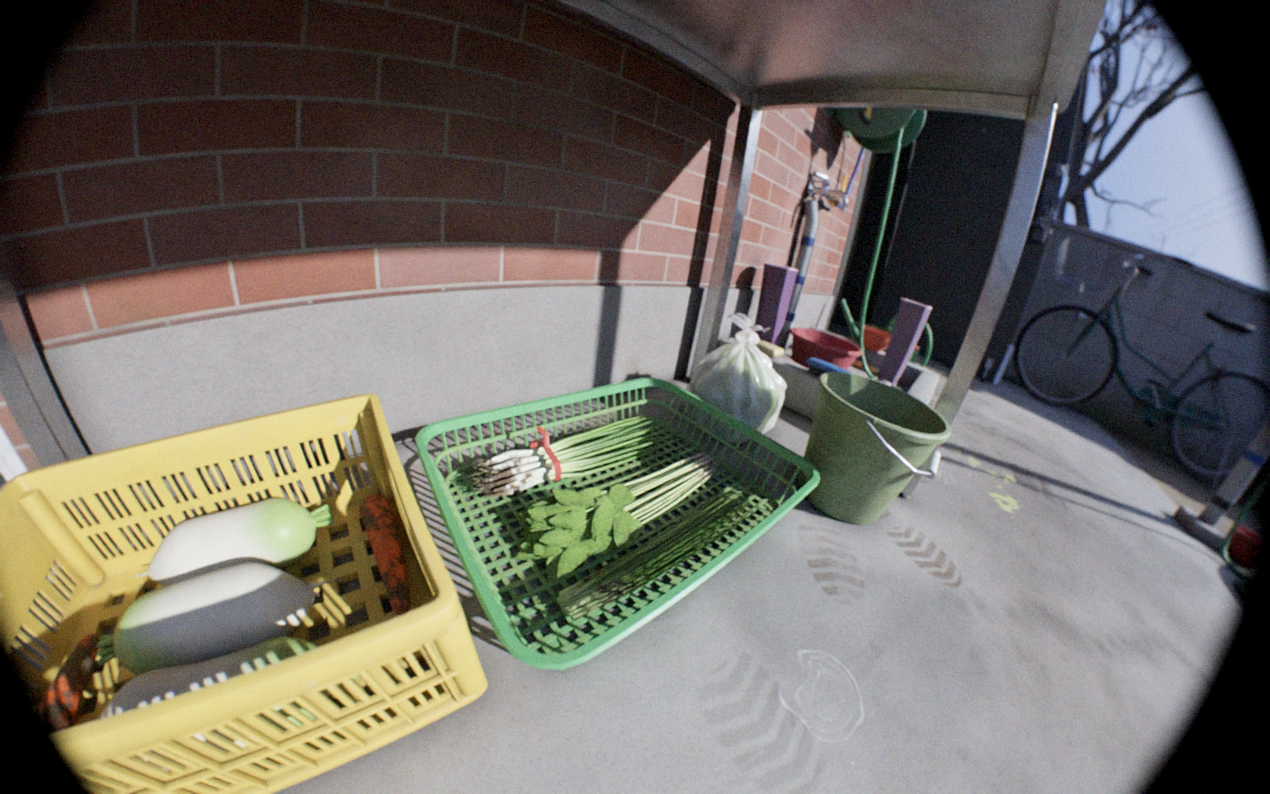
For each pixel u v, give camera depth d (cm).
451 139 42.7
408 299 48.3
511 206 53.1
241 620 19.2
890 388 57.3
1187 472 84.5
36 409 15.2
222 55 20.3
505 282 58.4
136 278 23.7
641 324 81.6
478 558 36.4
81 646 12.0
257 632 19.9
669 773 21.1
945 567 42.3
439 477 44.2
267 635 20.5
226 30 19.2
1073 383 137.5
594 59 48.4
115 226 20.1
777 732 24.1
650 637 33.2
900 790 17.6
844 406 46.4
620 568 37.4
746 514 47.7
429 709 21.7
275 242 34.2
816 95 54.5
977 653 28.7
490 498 48.3
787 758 21.9
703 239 84.2
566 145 53.6
